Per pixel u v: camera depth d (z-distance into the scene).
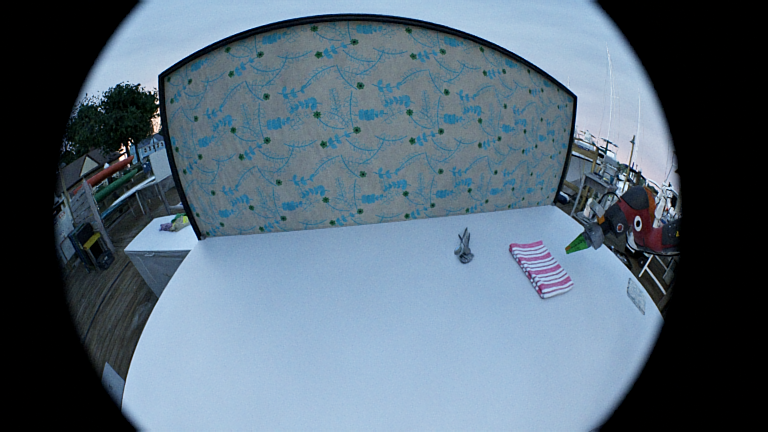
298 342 0.315
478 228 0.644
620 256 0.949
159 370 0.148
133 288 0.913
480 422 0.150
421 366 0.270
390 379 0.254
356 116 0.499
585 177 1.470
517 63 0.418
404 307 0.391
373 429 0.172
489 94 0.490
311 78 0.423
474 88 0.479
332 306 0.397
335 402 0.215
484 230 0.631
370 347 0.312
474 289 0.414
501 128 0.559
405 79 0.456
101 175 1.380
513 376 0.206
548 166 0.673
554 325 0.264
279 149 0.511
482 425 0.143
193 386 0.165
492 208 0.744
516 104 0.509
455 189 0.667
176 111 0.355
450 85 0.472
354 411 0.202
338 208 0.641
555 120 0.545
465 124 0.544
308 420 0.180
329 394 0.228
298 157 0.534
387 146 0.557
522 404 0.147
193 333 0.273
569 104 0.496
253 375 0.235
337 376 0.259
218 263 0.494
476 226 0.656
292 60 0.384
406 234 0.630
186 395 0.138
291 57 0.378
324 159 0.551
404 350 0.303
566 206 2.403
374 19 0.336
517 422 0.120
